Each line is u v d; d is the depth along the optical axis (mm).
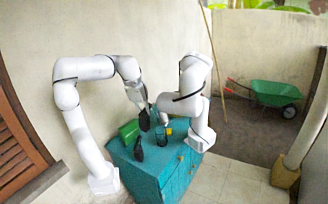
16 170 401
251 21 1963
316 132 730
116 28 756
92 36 642
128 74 486
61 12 474
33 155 470
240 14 2009
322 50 1364
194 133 715
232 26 2184
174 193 911
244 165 1433
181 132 859
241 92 2637
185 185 1131
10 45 335
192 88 411
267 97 1818
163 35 1170
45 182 461
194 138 696
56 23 472
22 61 391
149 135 864
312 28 1404
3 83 340
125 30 816
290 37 1697
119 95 886
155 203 867
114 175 545
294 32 1622
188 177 1151
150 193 801
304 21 1442
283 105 1769
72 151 648
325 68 590
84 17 575
